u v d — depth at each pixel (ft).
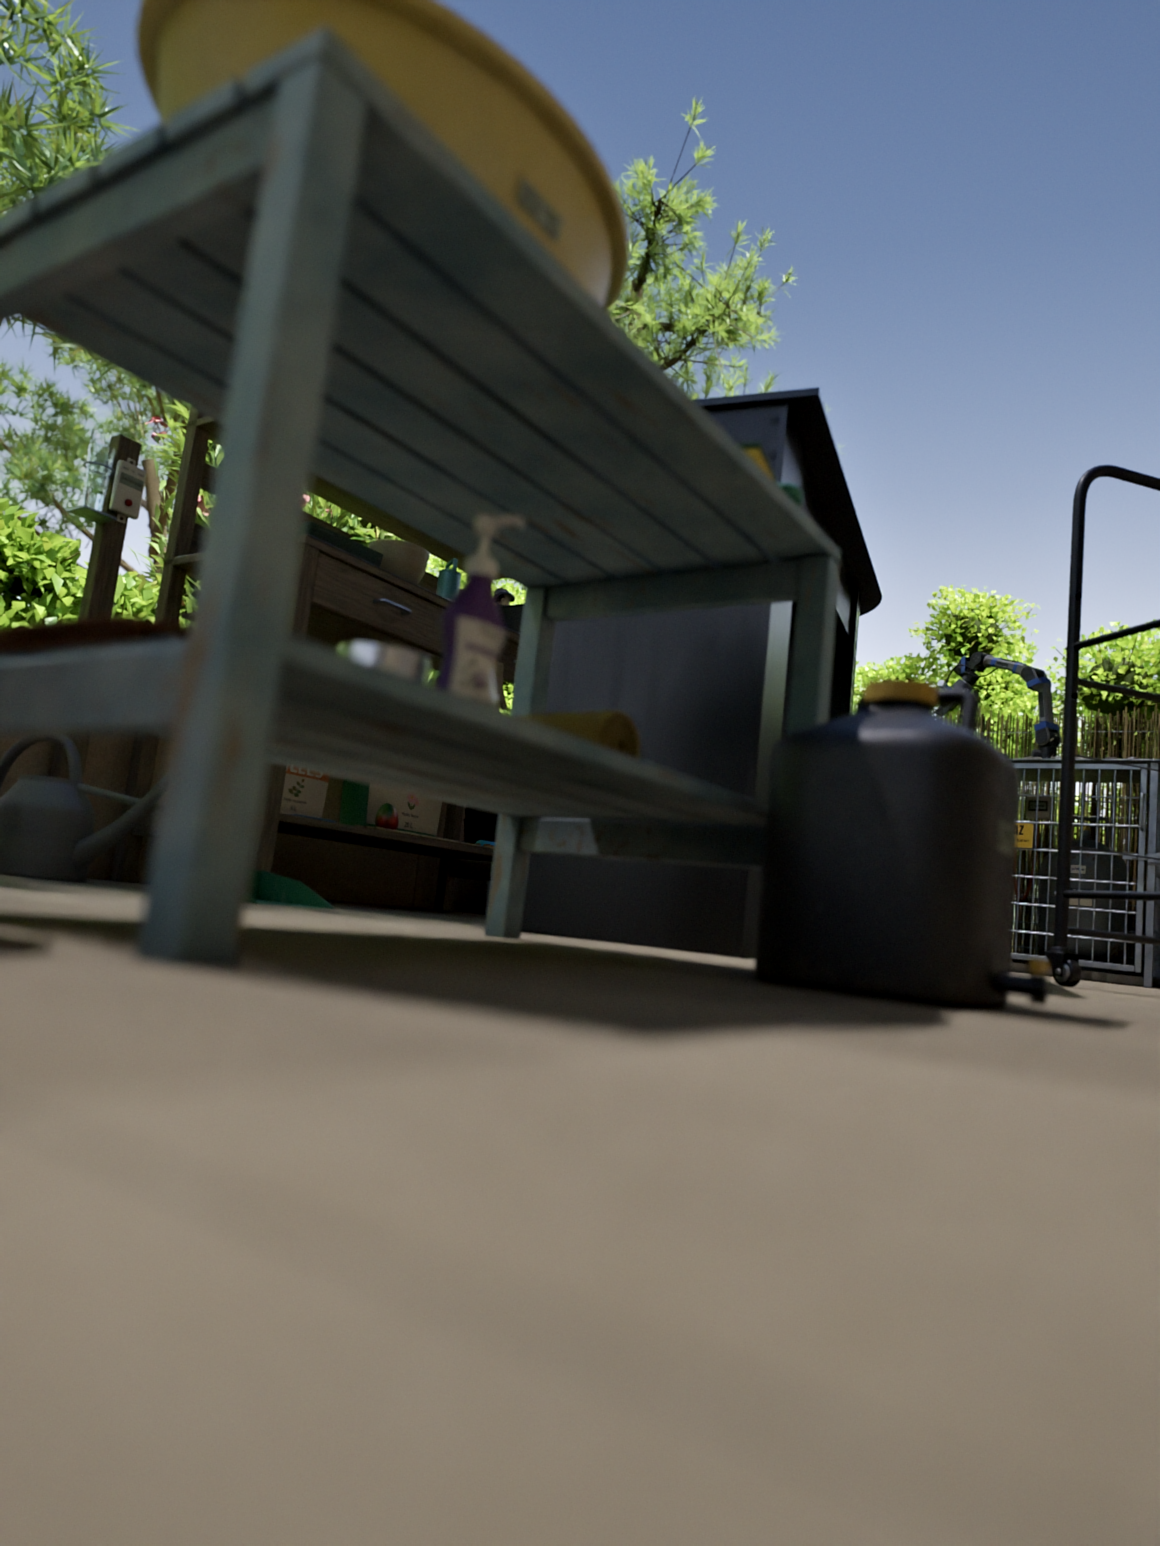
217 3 2.600
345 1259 0.474
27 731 2.234
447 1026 1.349
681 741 6.161
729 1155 0.766
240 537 1.855
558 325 2.826
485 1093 0.906
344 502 10.148
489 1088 0.932
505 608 10.462
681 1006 2.080
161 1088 0.799
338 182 2.022
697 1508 0.302
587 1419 0.348
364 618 8.189
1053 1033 2.468
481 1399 0.354
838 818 3.262
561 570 4.871
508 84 2.821
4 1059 0.835
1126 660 14.372
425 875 11.635
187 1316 0.394
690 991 2.558
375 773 3.789
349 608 8.055
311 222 1.967
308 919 4.548
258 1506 0.280
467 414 3.404
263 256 1.972
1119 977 11.499
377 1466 0.306
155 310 2.973
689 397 3.241
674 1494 0.308
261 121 2.110
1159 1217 0.719
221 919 1.818
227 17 2.591
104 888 5.891
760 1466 0.330
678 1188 0.655
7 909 2.865
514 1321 0.428
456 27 2.666
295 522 1.944
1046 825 13.803
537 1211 0.572
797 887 3.303
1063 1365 0.435
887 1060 1.515
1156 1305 0.527
